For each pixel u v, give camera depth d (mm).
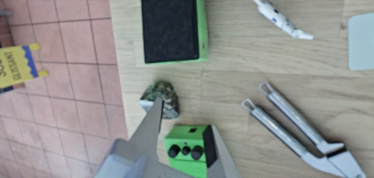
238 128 313
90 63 1535
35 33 1647
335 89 252
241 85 292
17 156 2366
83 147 1863
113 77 1498
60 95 1761
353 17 223
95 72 1544
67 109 1783
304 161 293
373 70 232
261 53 270
